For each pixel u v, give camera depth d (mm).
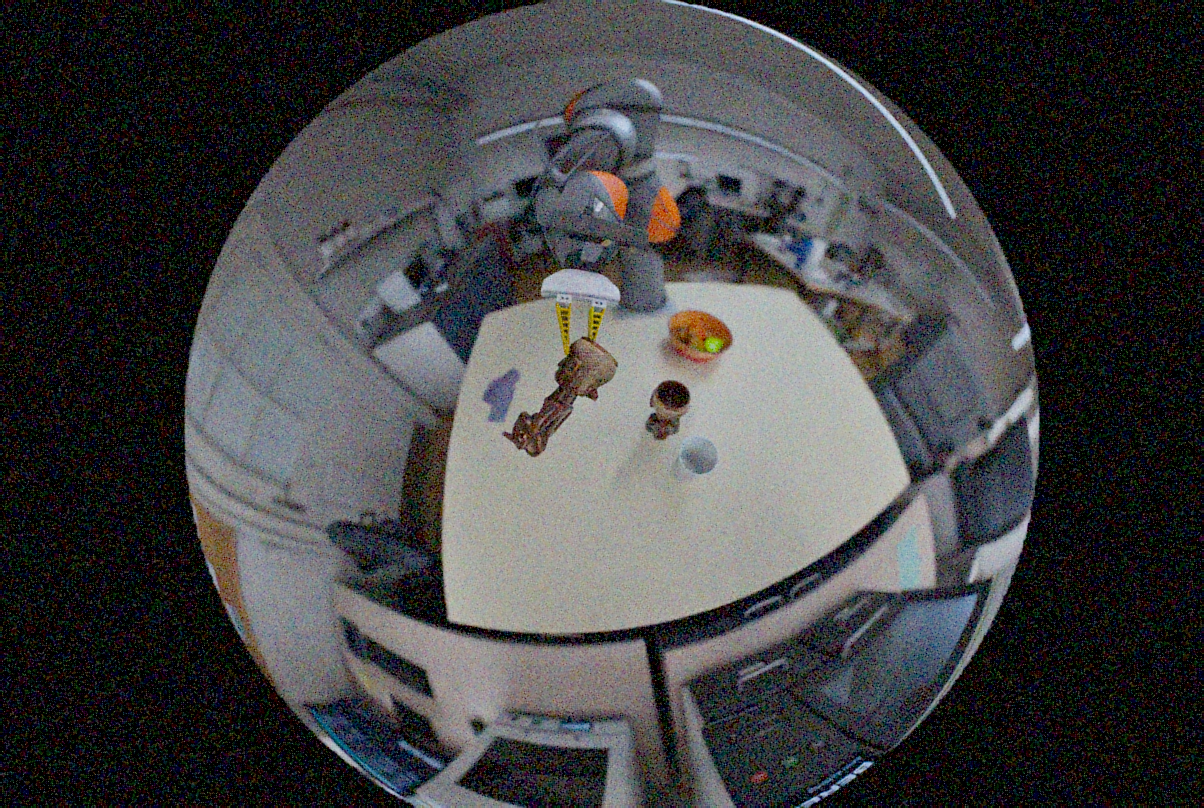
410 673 251
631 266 697
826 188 1484
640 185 395
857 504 439
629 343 774
